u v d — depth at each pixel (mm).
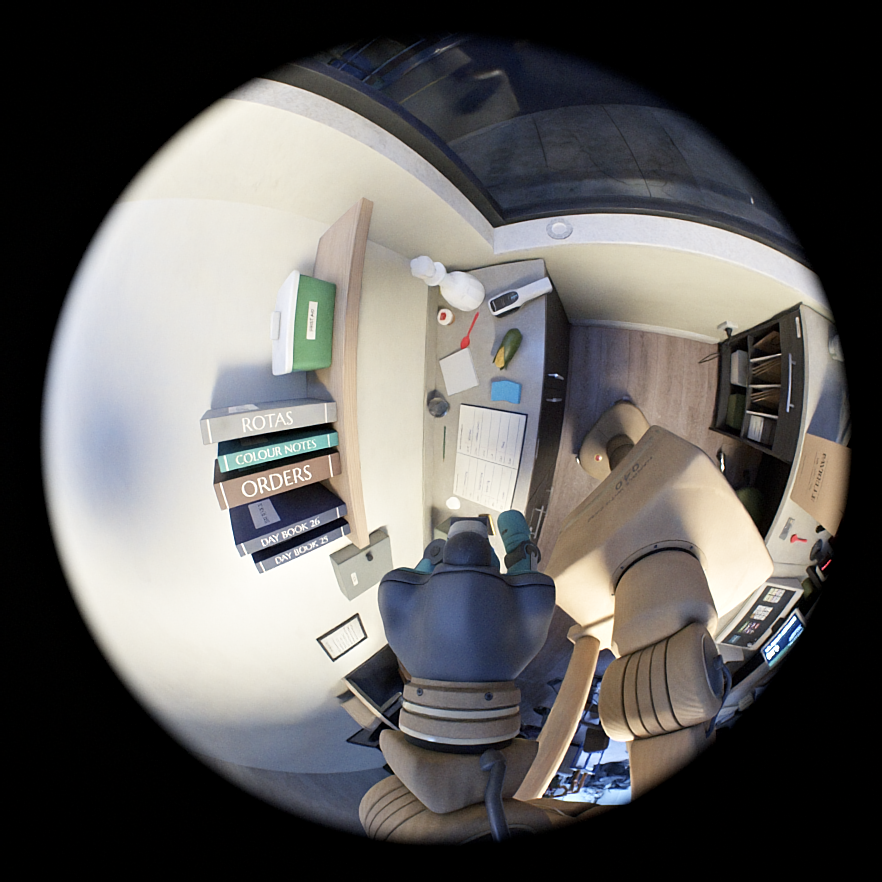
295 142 112
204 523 317
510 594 87
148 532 184
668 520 203
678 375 901
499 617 76
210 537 327
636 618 147
